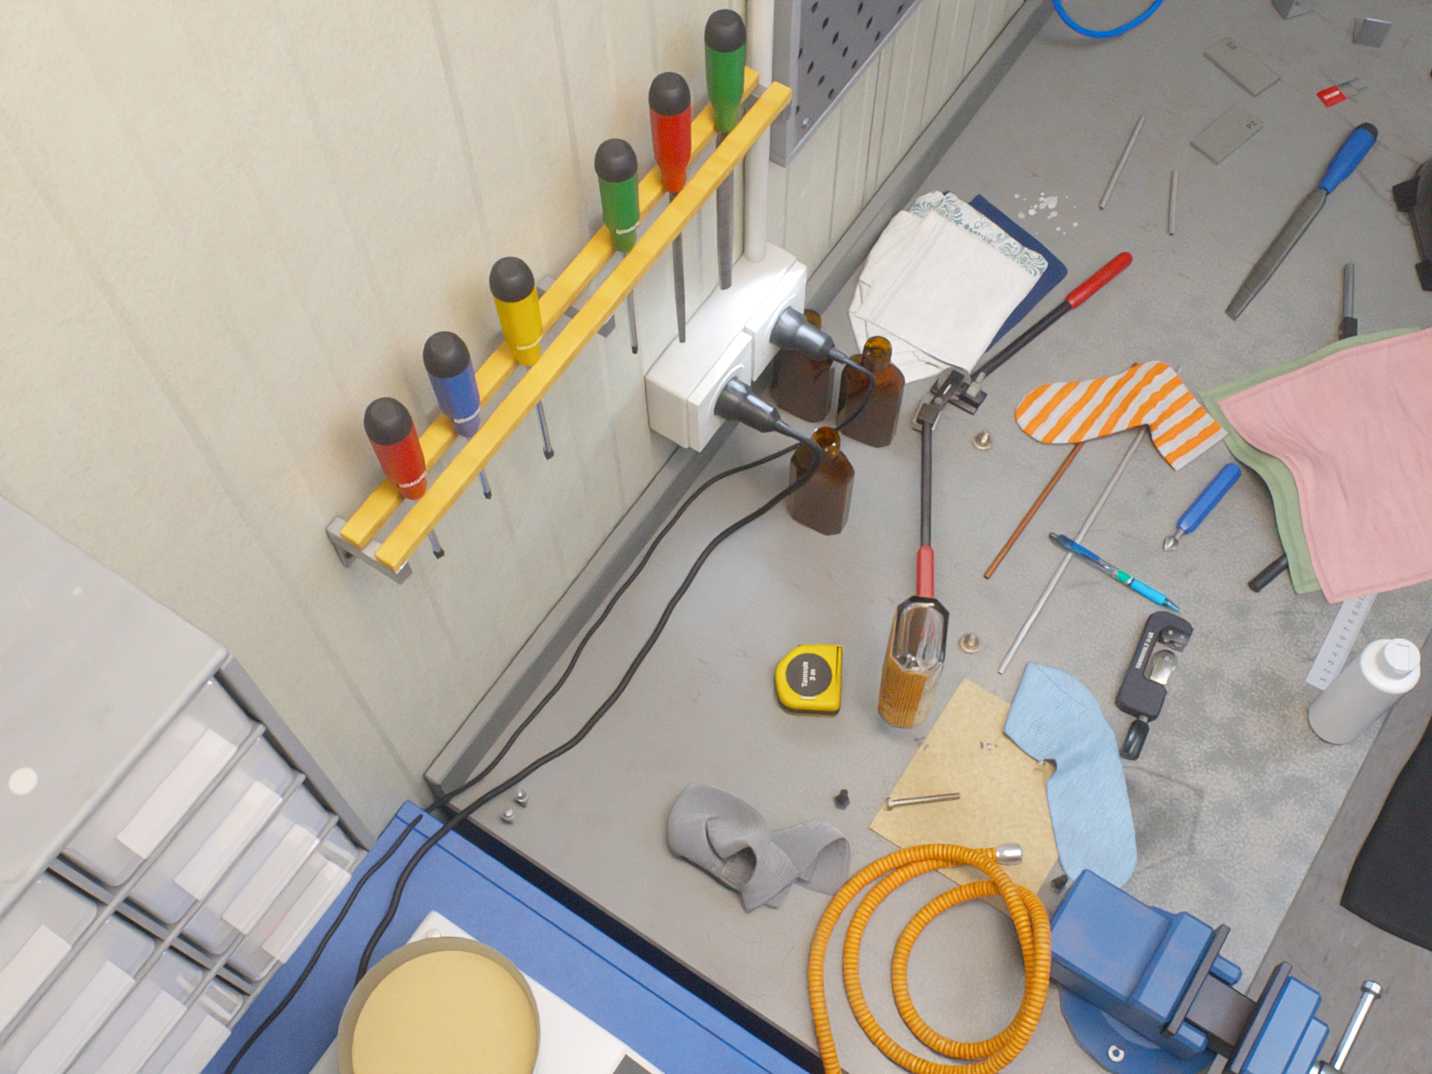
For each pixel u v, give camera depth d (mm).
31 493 739
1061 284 1697
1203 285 1695
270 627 1012
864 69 1382
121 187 685
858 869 1417
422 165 885
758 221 1358
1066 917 1302
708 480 1593
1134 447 1600
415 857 1357
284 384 879
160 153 696
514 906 1354
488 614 1338
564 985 1325
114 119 661
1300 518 1546
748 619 1525
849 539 1563
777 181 1402
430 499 1000
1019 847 1403
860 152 1567
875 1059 1345
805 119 1321
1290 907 1402
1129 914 1303
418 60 829
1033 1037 1352
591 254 1084
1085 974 1283
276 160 769
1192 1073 1327
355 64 784
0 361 676
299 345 871
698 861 1392
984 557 1553
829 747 1468
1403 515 1568
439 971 1207
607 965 1332
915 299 1659
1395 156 1771
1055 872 1415
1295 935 2276
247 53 711
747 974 1377
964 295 1655
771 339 1429
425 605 1211
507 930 1345
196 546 887
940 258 1675
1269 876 1412
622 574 1542
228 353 817
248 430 871
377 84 808
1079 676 1498
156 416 792
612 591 1539
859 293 1687
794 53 1221
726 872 1392
